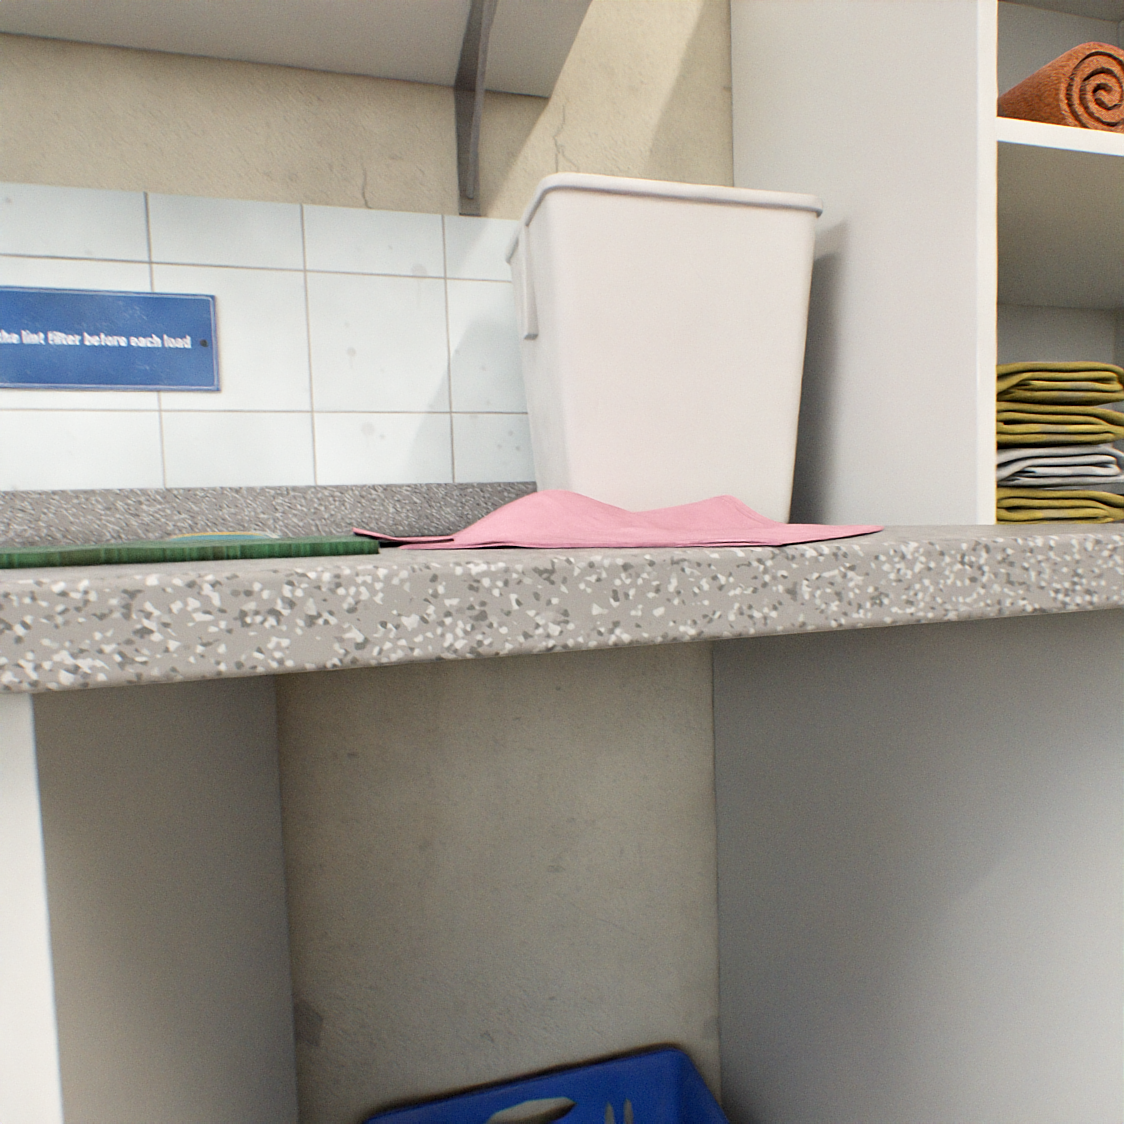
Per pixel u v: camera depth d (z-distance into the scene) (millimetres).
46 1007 236
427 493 824
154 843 350
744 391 679
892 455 664
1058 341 1048
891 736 618
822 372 758
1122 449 1069
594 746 908
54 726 247
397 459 829
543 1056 911
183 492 760
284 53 758
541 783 893
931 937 584
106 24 707
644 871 933
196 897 424
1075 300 1012
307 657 223
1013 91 660
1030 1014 497
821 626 269
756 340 676
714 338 665
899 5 630
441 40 746
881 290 668
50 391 740
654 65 886
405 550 360
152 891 344
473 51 757
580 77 863
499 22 722
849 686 670
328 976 839
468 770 869
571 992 916
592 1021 925
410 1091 870
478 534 416
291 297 793
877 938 648
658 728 929
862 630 649
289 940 826
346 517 803
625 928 931
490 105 838
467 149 827
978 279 564
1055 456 732
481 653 237
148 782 345
